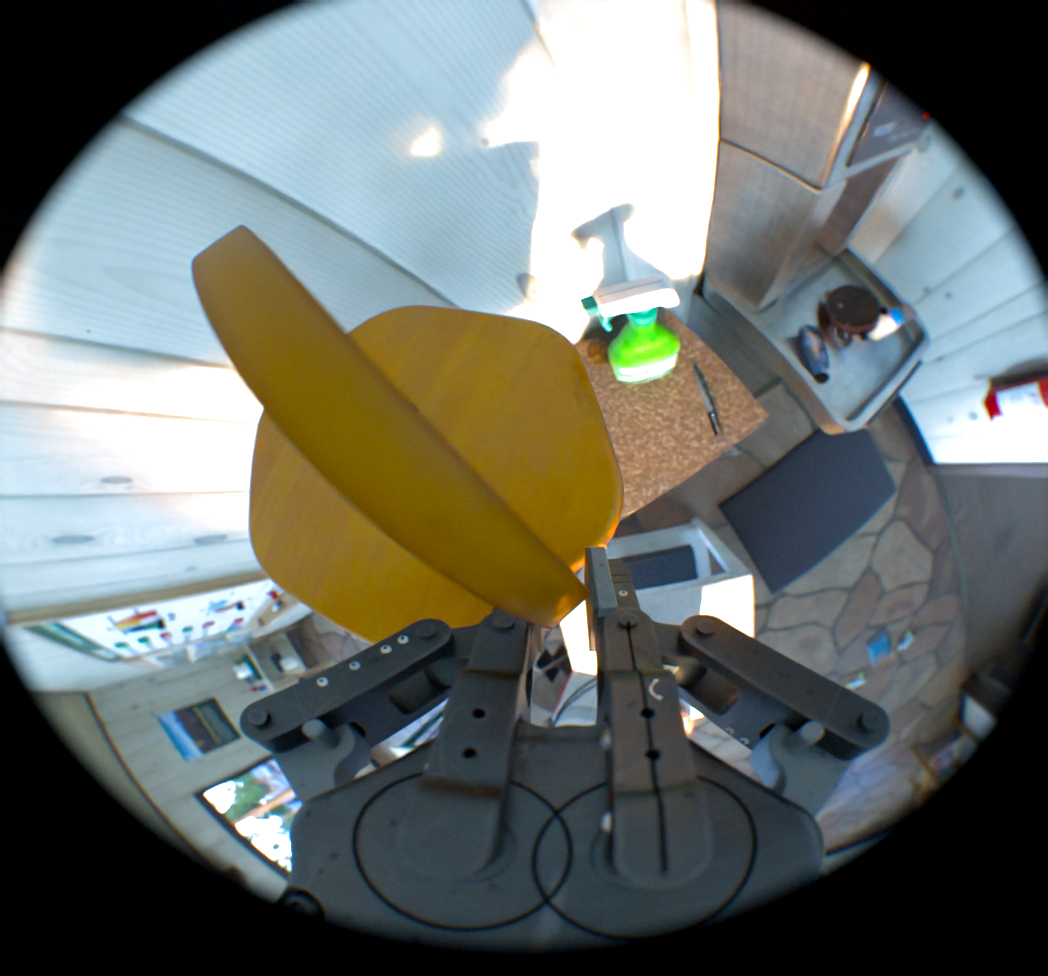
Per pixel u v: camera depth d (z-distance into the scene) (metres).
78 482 0.102
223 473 0.294
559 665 1.143
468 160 0.148
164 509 0.244
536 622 0.065
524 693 0.051
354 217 0.154
